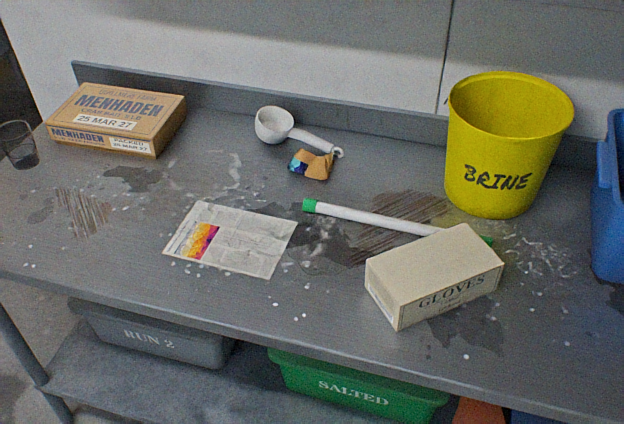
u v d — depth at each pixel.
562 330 1.072
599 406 0.966
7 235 1.279
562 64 1.253
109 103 1.514
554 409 0.969
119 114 1.478
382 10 1.289
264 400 1.658
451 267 1.079
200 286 1.166
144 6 1.465
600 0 0.919
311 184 1.375
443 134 1.439
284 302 1.133
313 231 1.266
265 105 1.541
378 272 1.074
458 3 1.230
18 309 2.229
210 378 1.712
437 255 1.099
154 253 1.232
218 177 1.401
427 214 1.295
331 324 1.094
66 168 1.438
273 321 1.102
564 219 1.273
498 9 1.214
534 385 0.996
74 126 1.446
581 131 1.345
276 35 1.410
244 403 1.653
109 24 1.535
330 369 1.493
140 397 1.674
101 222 1.301
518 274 1.168
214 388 1.689
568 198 1.320
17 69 3.234
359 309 1.117
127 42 1.558
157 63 1.576
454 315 1.102
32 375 1.661
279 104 1.525
